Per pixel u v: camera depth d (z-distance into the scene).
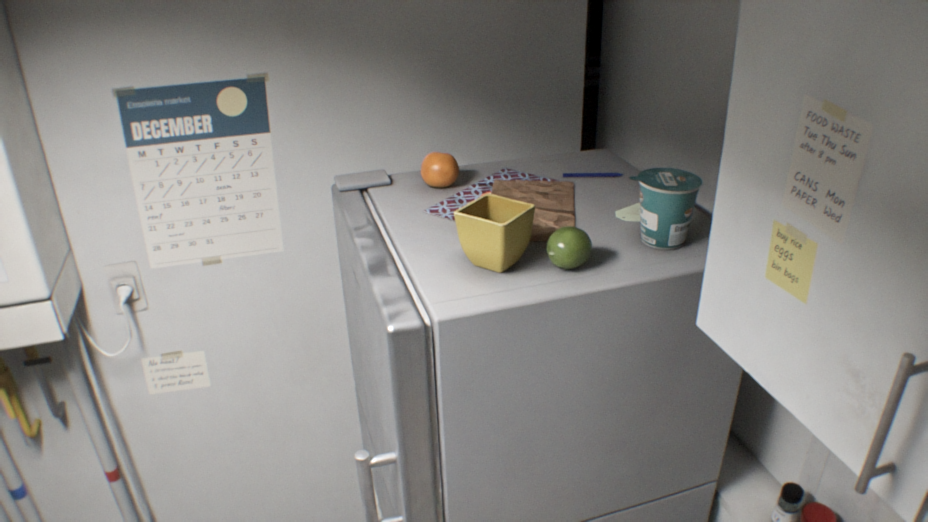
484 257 1.021
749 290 0.870
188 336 1.612
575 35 1.597
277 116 1.458
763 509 1.302
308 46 1.415
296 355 1.733
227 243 1.544
